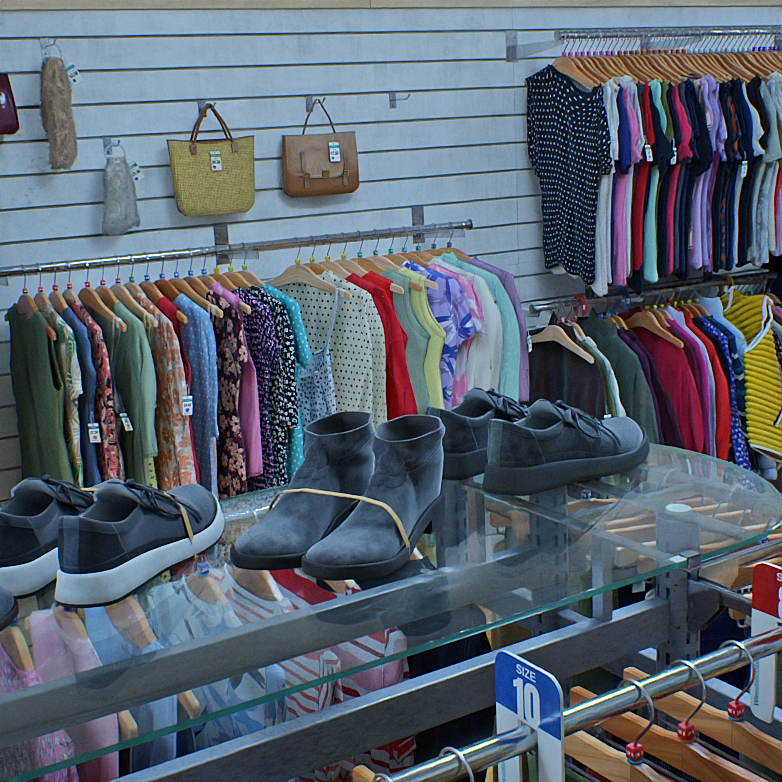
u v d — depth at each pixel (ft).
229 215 13.247
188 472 11.657
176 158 12.553
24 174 12.183
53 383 11.273
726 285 16.885
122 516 4.719
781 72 14.799
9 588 4.371
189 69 12.798
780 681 5.520
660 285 16.319
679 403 14.708
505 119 14.712
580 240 14.026
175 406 11.564
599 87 13.352
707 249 14.624
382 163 14.023
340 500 4.890
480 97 14.493
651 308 15.307
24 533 4.413
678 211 14.247
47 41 12.024
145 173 12.726
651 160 13.649
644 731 3.936
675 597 5.116
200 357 11.725
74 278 12.561
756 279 15.691
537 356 14.905
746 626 5.603
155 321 11.310
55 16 12.027
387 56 13.820
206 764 4.035
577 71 13.625
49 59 11.760
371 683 5.915
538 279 15.350
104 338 11.844
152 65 12.567
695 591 5.066
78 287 12.597
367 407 12.709
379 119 13.909
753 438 14.396
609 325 14.565
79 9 12.091
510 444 5.233
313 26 13.333
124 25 12.361
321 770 5.621
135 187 12.701
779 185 14.896
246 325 12.100
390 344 12.560
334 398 12.735
